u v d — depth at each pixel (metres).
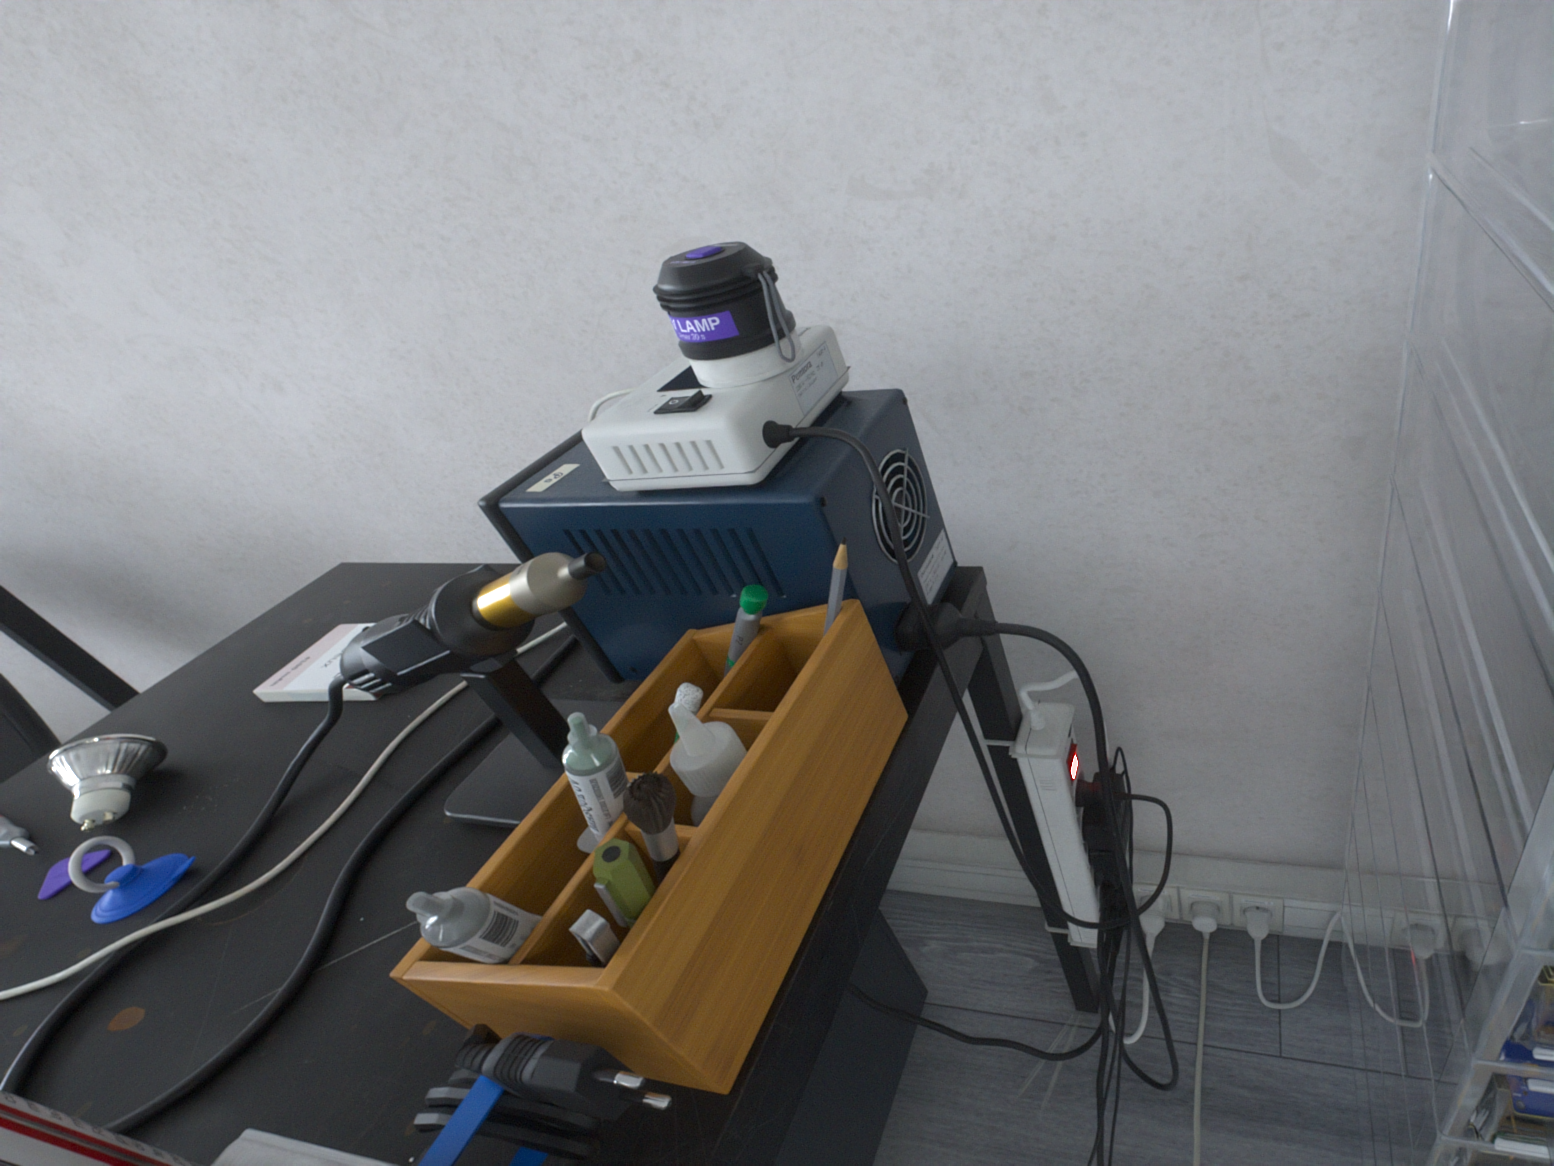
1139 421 0.642
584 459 0.459
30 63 0.630
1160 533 0.710
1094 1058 0.945
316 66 0.586
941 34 0.495
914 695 0.479
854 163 0.555
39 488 1.009
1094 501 0.701
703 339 0.381
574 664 0.554
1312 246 0.532
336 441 0.844
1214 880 1.001
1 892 0.453
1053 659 0.844
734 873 0.312
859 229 0.585
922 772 0.482
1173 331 0.588
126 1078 0.350
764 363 0.395
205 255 0.718
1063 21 0.478
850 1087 0.826
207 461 0.908
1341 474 0.637
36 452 0.961
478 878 0.330
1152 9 0.466
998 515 0.733
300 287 0.721
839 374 0.470
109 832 0.481
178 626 1.168
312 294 0.723
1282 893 0.974
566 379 0.729
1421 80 0.463
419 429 0.808
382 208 0.652
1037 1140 0.885
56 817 0.499
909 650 0.472
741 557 0.418
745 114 0.548
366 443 0.836
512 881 0.341
